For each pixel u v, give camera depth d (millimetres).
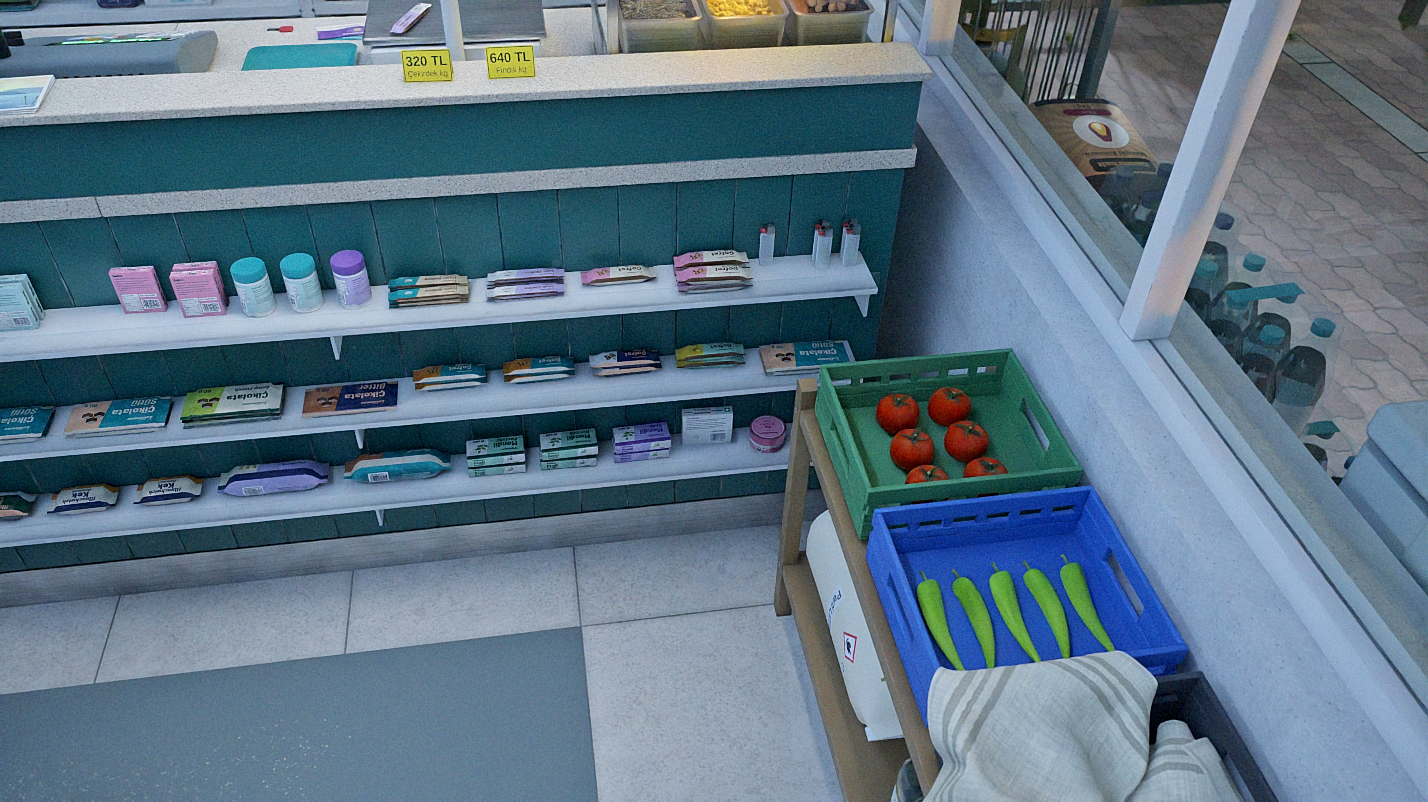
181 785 1861
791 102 1673
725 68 1648
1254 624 1253
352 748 1922
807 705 2016
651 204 1766
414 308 1735
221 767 1888
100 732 1932
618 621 2146
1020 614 1449
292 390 1881
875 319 2010
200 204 1623
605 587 2208
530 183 1691
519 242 1773
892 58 1691
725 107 1660
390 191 1661
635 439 2027
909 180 2232
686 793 1879
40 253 1646
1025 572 1526
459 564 2242
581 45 2024
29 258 1648
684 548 2291
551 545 2272
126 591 2154
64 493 1911
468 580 2211
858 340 2037
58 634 2086
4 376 1780
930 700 1277
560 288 1768
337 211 1682
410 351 1882
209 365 1832
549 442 2015
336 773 1885
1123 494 1492
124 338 1661
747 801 1871
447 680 2032
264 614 2135
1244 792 1277
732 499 2270
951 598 1488
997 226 1875
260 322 1699
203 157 1575
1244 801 1228
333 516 2119
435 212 1713
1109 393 1552
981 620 1434
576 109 1622
